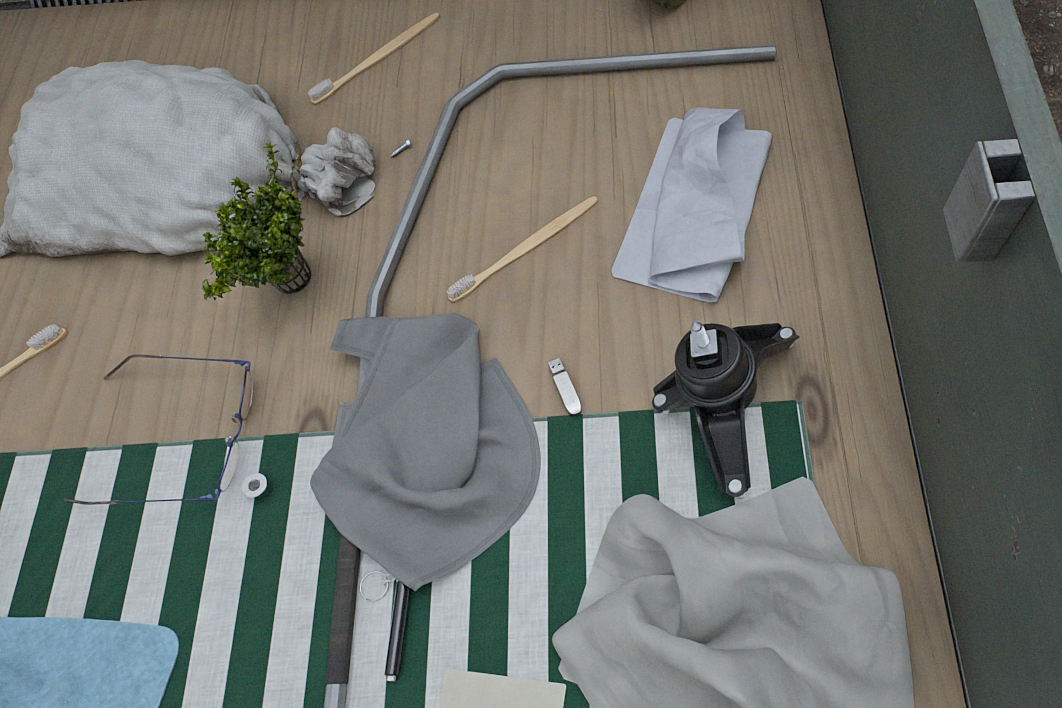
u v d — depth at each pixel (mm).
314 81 944
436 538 707
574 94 922
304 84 942
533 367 778
